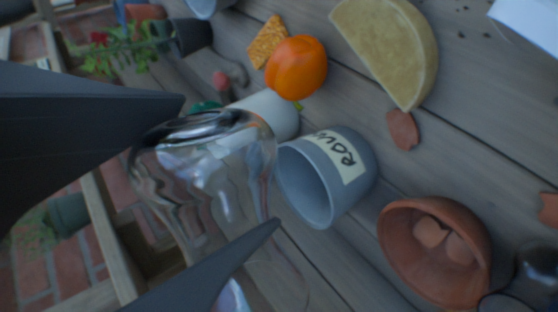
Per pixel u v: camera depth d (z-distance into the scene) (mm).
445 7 260
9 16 1010
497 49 238
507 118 252
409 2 287
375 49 306
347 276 492
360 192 397
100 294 471
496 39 236
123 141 120
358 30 314
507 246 293
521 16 125
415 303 451
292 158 464
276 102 503
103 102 101
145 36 664
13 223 114
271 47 483
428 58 273
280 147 426
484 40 244
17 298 520
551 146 229
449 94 290
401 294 472
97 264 589
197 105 664
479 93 265
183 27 627
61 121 95
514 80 236
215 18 637
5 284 534
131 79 960
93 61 541
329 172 363
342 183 370
